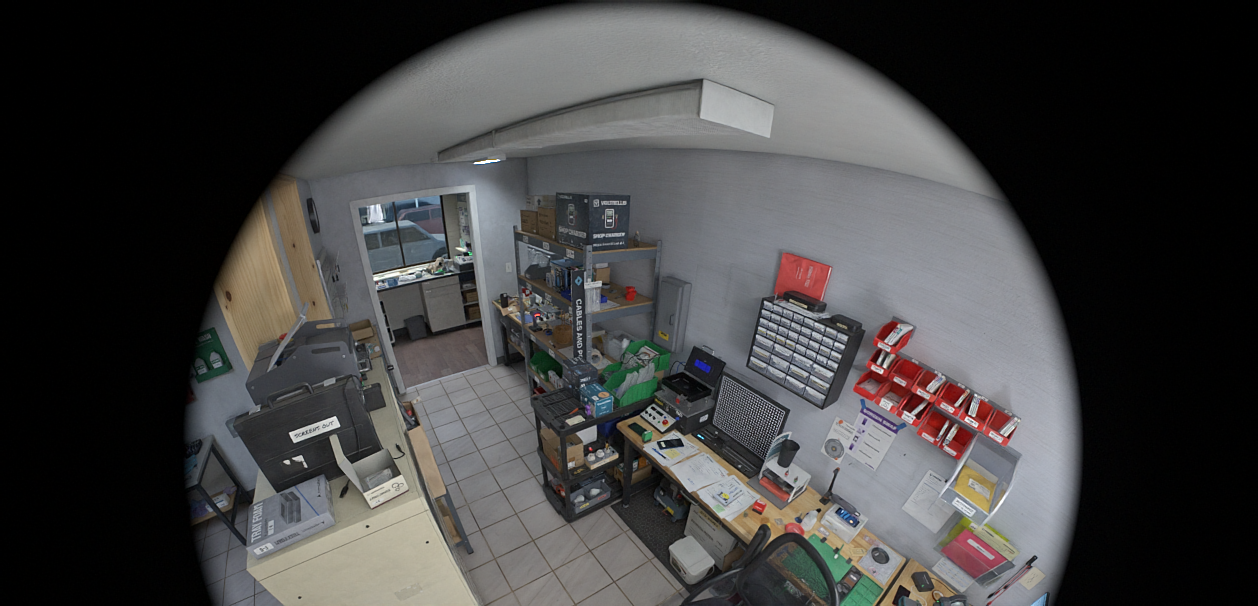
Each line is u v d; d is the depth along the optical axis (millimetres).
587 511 2811
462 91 602
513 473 3143
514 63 458
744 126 628
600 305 2509
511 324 3882
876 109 483
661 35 347
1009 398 1124
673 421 2385
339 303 3003
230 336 1950
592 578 2419
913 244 1231
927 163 794
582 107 822
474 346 5072
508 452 3349
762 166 1613
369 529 763
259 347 1014
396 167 2734
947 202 1053
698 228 2110
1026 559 1190
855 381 1689
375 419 1034
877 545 1742
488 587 2300
